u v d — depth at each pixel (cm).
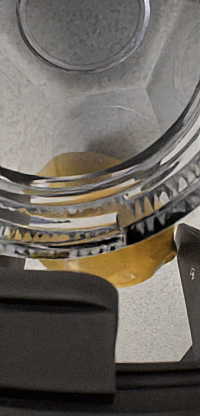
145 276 13.3
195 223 17.6
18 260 13.9
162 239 12.6
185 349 24.6
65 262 12.3
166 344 24.1
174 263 19.3
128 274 12.9
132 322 22.6
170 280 20.1
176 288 20.5
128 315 22.1
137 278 13.2
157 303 21.4
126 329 23.1
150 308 21.7
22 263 14.6
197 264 12.1
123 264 12.5
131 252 12.2
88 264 12.3
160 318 22.3
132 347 24.4
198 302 12.0
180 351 24.7
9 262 12.7
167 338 23.7
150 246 12.4
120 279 12.9
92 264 12.3
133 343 24.1
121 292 20.8
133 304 21.4
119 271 12.7
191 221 17.5
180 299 21.1
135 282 13.3
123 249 12.1
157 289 20.6
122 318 22.3
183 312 21.9
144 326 22.8
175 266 19.4
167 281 20.2
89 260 12.2
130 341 23.9
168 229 13.0
